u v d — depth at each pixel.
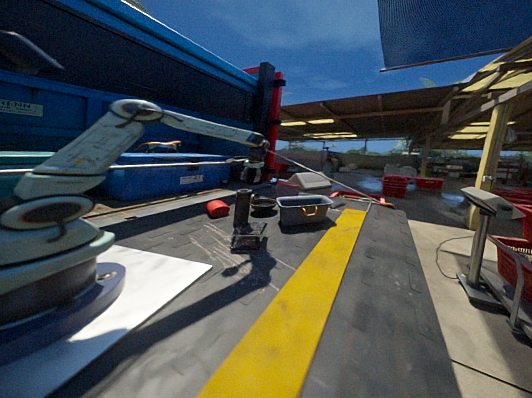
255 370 0.205
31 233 0.224
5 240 0.208
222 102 1.055
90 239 0.270
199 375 0.201
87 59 0.578
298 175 1.630
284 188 0.916
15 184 0.554
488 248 1.332
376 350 0.242
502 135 1.589
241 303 0.297
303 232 0.571
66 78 0.545
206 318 0.269
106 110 1.053
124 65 0.659
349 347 0.239
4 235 0.210
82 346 0.219
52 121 0.891
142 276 0.341
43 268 0.220
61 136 0.909
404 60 1.558
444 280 0.962
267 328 0.254
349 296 0.322
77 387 0.187
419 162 6.962
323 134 6.398
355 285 0.351
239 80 1.179
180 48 0.835
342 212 0.783
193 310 0.280
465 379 0.533
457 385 0.221
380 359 0.233
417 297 0.352
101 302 0.264
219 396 0.182
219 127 0.388
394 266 0.437
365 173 6.359
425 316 0.311
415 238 1.444
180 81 0.837
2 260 0.208
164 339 0.237
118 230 0.531
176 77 0.820
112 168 0.691
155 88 0.754
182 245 0.464
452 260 1.154
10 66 0.256
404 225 0.721
